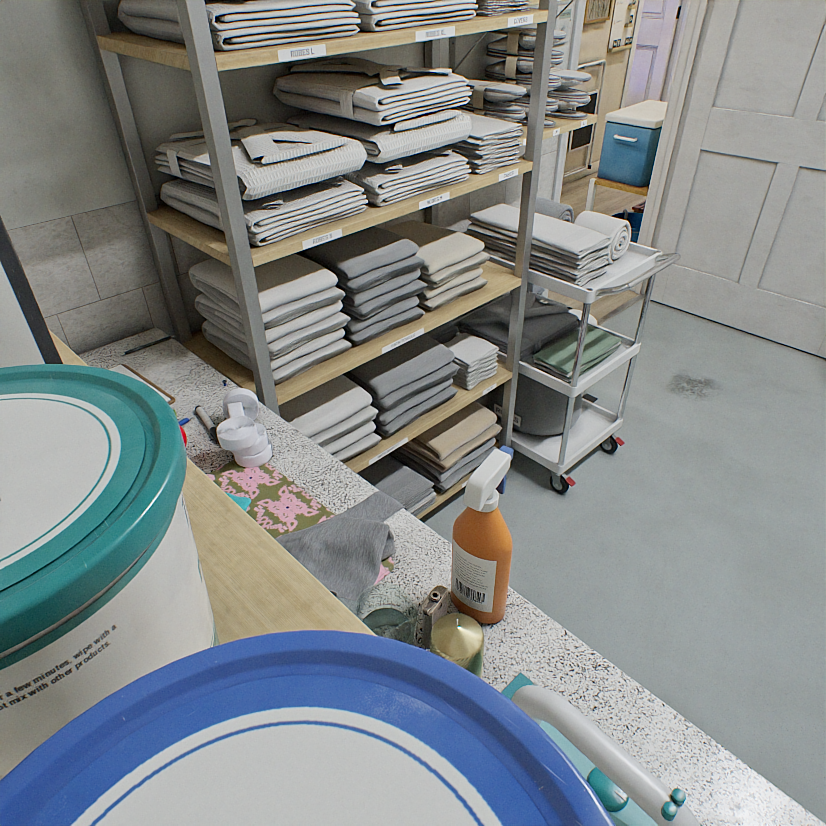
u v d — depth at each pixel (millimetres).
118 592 156
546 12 1542
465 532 821
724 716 1719
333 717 114
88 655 156
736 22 2809
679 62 3061
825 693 1770
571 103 2002
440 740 110
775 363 3095
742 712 1727
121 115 1349
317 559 975
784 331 3190
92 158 1378
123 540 147
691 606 1994
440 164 1544
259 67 1545
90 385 200
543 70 1619
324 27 1188
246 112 1568
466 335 2156
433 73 1507
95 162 1386
